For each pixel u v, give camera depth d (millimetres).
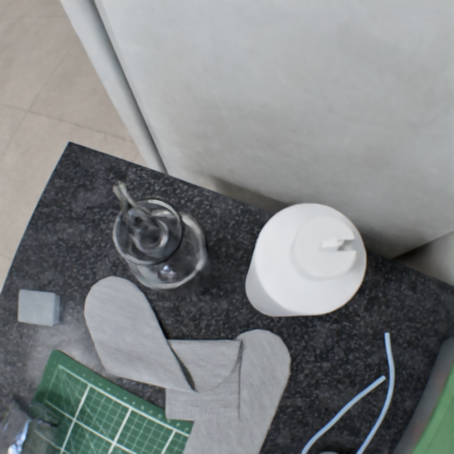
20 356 368
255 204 845
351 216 679
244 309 373
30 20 1631
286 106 430
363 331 363
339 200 633
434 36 219
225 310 373
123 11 345
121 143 1404
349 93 355
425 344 355
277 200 762
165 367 349
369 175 504
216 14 313
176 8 320
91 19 378
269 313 321
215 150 642
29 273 388
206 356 354
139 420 348
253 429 342
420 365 350
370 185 531
